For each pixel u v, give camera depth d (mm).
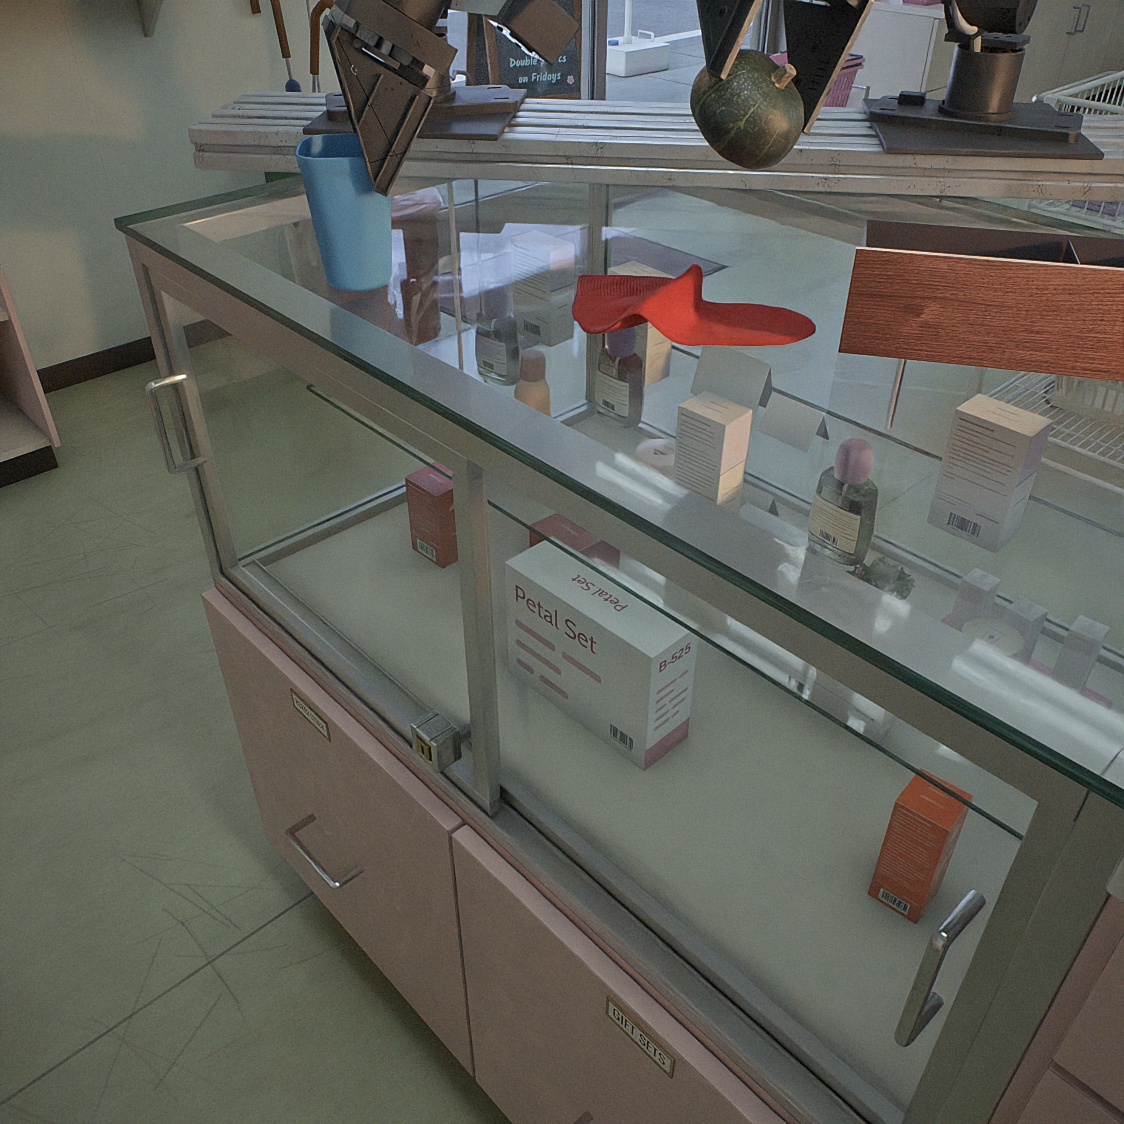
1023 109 976
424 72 658
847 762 909
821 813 863
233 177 2701
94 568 2013
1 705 1708
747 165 616
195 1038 1248
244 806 1536
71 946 1348
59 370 2604
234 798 1548
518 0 665
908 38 3854
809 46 638
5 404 2355
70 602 1928
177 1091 1196
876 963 752
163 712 1694
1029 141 922
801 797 877
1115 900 406
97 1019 1267
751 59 596
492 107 1004
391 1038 1247
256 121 1006
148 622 1880
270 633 1064
